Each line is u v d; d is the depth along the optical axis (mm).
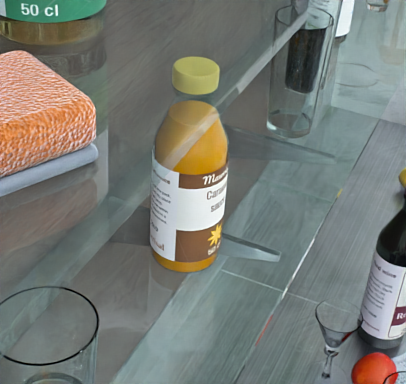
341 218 1511
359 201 1561
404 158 1700
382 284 1170
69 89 348
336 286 1353
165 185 698
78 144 347
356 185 1605
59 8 434
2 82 349
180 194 695
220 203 721
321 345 1239
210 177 690
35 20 435
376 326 1214
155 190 714
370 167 1663
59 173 349
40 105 335
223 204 730
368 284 1202
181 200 699
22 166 333
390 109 1830
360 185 1606
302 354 1221
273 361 1206
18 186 336
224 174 705
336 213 1523
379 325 1210
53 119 332
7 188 333
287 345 1235
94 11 450
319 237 1460
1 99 337
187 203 700
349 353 1229
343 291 1344
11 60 367
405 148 1733
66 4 434
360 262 1409
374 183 1615
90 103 344
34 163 337
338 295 1335
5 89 345
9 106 333
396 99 1811
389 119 1844
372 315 1209
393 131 1790
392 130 1793
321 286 1351
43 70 361
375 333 1222
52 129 334
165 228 724
